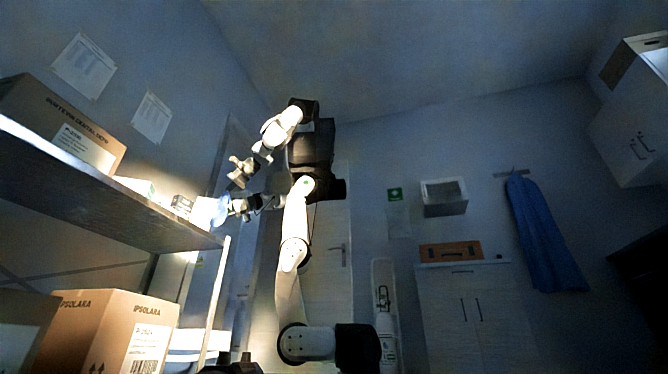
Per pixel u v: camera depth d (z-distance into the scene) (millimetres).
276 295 1138
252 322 2474
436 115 3208
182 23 2105
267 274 2611
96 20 1465
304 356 992
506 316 1749
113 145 1054
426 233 2558
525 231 2229
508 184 2462
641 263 1795
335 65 2873
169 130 1834
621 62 2065
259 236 2917
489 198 2547
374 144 3266
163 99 1823
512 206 2368
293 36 2617
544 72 2897
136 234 1299
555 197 2384
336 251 2495
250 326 2459
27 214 1086
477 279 1899
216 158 2258
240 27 2554
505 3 2338
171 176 1795
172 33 1989
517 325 1710
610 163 2289
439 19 2460
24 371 715
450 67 2868
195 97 2127
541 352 1911
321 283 2393
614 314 1898
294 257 1172
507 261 1874
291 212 1323
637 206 2173
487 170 2689
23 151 761
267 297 2495
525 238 2203
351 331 1069
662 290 1672
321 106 3355
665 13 1979
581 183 2378
